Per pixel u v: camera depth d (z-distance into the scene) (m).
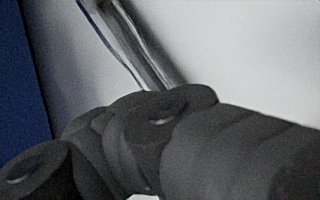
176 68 0.140
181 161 0.053
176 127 0.058
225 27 0.122
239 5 0.116
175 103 0.064
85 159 0.068
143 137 0.060
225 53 0.124
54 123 0.213
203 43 0.129
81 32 0.173
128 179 0.066
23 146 0.201
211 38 0.126
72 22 0.175
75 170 0.067
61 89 0.198
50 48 0.194
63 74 0.193
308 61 0.107
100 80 0.173
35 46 0.203
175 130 0.057
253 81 0.120
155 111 0.064
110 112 0.074
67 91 0.195
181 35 0.134
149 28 0.144
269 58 0.114
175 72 0.141
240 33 0.119
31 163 0.068
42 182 0.062
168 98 0.067
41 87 0.211
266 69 0.116
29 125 0.203
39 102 0.207
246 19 0.116
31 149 0.074
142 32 0.147
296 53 0.108
